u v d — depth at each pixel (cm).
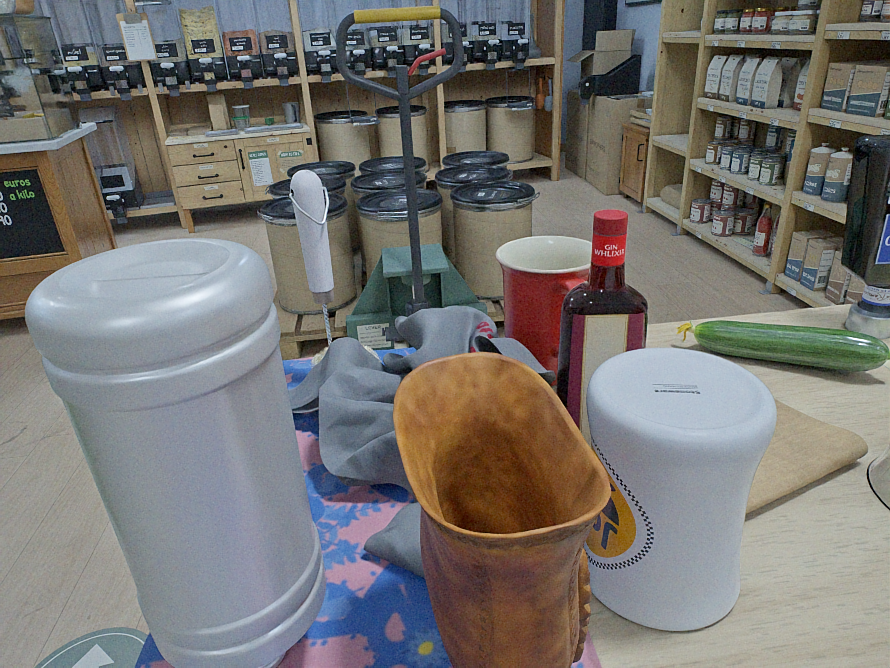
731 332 54.4
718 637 30.9
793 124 253.7
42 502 176.1
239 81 399.8
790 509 38.5
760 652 30.0
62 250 271.8
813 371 52.9
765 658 29.7
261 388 22.5
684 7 352.9
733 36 288.4
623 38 456.3
